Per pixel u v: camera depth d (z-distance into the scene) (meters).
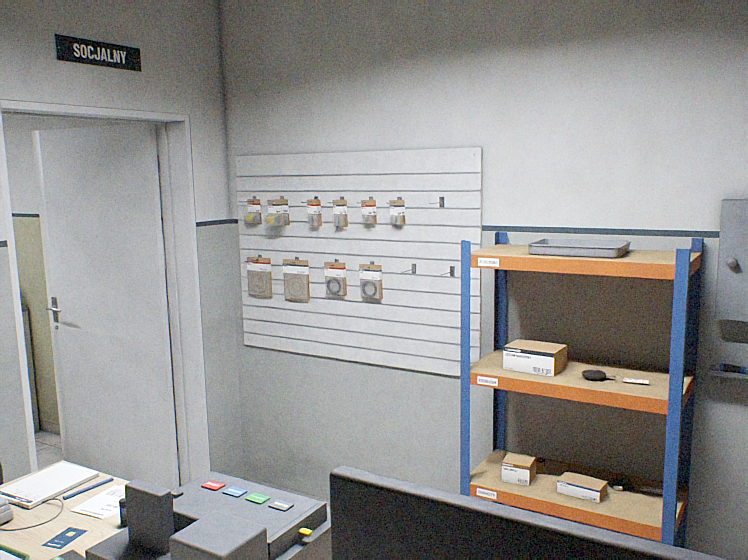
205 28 3.429
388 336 3.246
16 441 2.725
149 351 3.668
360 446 3.447
